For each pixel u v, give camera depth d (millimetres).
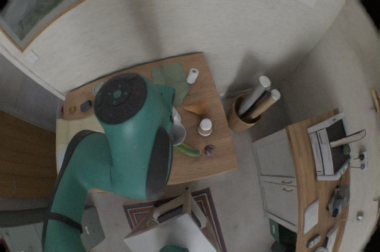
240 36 697
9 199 359
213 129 667
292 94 1264
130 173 154
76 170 155
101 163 159
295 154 647
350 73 411
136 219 1253
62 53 478
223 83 1257
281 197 843
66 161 154
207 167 622
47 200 960
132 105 135
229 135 656
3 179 336
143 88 146
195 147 648
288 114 1404
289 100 1345
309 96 997
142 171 158
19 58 284
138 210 1283
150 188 162
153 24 544
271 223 1103
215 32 659
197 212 1072
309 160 627
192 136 662
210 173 615
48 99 1345
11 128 580
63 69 584
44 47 366
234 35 688
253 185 1308
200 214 1065
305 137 668
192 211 1059
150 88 150
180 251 493
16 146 630
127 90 140
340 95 588
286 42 723
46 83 588
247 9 491
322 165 540
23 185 596
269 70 1112
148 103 144
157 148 173
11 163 509
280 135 824
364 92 309
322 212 507
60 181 132
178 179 614
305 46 731
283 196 816
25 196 568
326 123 491
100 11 373
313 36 591
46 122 1287
